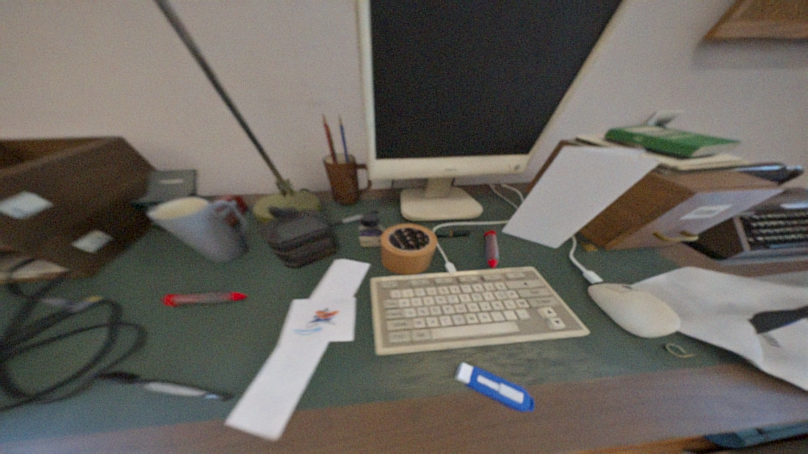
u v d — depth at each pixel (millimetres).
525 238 360
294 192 431
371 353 221
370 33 212
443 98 266
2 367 209
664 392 194
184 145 400
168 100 340
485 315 227
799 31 329
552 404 188
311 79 334
